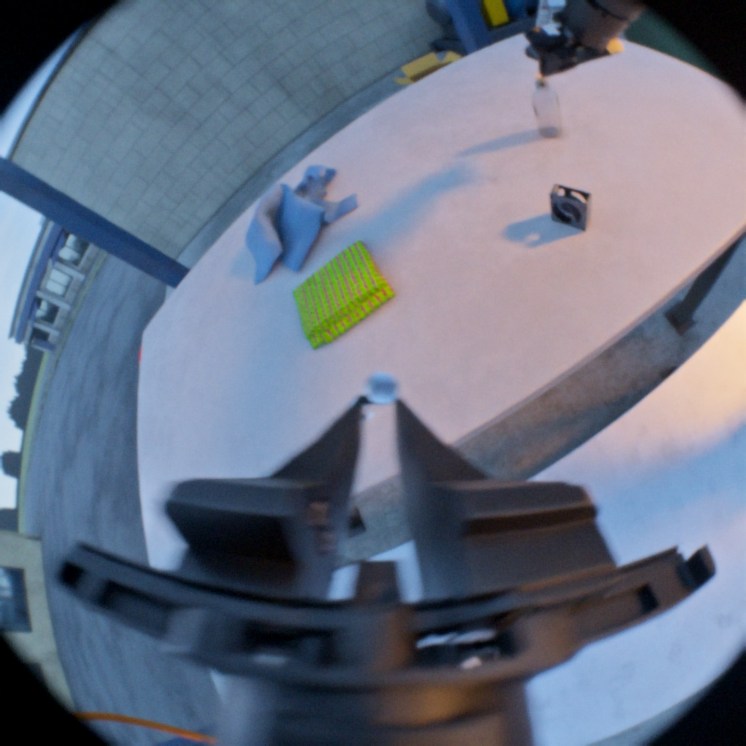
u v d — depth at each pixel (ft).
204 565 0.168
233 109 6.953
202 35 4.559
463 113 1.477
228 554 0.177
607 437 0.842
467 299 1.120
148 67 4.584
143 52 4.118
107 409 10.212
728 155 0.634
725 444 0.611
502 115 1.327
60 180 5.573
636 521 0.713
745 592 0.397
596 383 2.860
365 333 1.301
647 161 0.865
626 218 0.880
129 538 6.694
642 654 0.526
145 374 2.447
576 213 0.931
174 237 9.595
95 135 5.282
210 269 2.318
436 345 1.128
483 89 1.479
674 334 2.504
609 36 0.422
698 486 0.631
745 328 0.633
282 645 0.177
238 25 4.740
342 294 1.337
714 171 0.680
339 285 1.365
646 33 1.705
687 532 0.607
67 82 3.408
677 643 0.474
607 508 0.776
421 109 1.685
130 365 9.700
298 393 1.384
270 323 1.642
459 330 1.101
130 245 4.351
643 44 1.935
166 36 4.070
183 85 5.598
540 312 0.972
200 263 2.494
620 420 0.834
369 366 1.242
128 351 10.350
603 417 2.732
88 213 3.579
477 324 1.073
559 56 0.565
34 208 2.725
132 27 3.283
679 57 1.588
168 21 3.703
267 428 1.419
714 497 0.587
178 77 5.316
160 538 1.669
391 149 1.658
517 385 0.946
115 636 6.323
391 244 1.388
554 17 0.482
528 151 1.177
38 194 2.619
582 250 0.946
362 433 0.374
